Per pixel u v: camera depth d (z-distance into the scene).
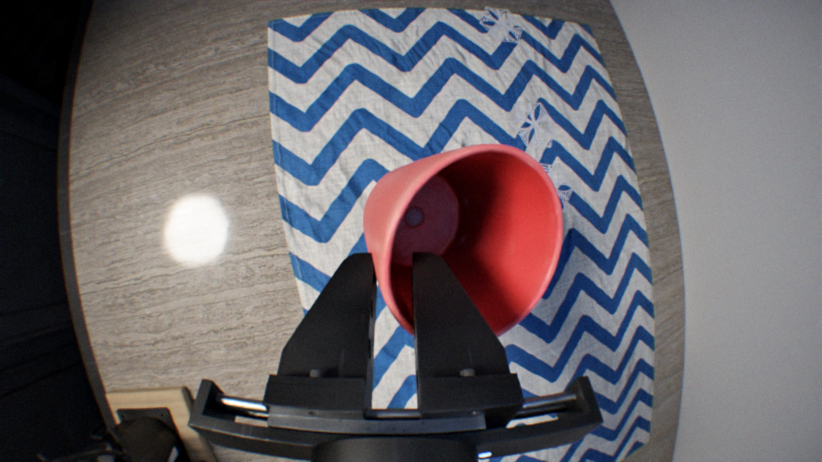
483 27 0.425
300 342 0.118
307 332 0.122
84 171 0.288
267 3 0.357
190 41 0.330
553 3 0.466
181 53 0.327
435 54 0.404
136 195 0.308
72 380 0.759
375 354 0.365
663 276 0.483
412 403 0.370
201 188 0.331
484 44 0.423
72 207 0.281
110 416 0.275
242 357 0.330
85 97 0.288
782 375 0.279
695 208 0.456
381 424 0.095
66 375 0.736
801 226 0.258
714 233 0.421
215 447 0.309
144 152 0.313
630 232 0.464
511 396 0.096
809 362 0.237
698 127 0.415
